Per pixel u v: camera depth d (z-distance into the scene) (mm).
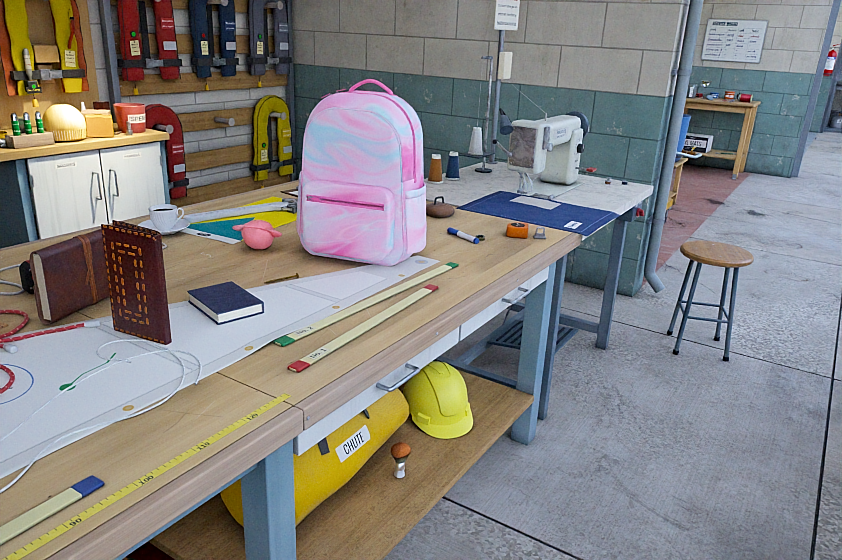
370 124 1669
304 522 1688
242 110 4378
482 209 2402
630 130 3576
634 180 3638
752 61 7329
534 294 2220
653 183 3645
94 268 1442
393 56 4248
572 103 3706
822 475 2331
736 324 3530
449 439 2057
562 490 2184
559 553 1919
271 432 1056
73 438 1008
